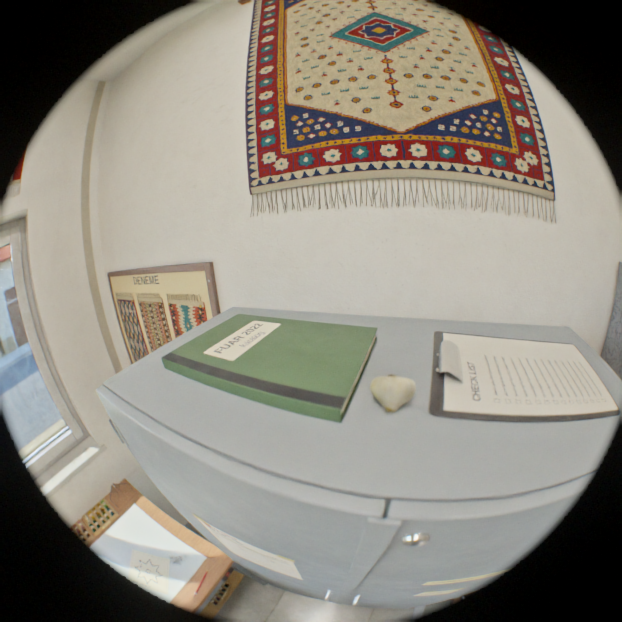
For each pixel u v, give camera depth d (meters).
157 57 0.466
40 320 0.615
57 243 0.629
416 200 0.436
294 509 0.168
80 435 0.768
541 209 0.334
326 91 0.398
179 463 0.221
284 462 0.195
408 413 0.243
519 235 0.375
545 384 0.220
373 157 0.425
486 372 0.280
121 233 0.772
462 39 0.227
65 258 0.684
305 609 0.660
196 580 0.442
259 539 0.253
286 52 0.376
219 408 0.268
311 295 0.579
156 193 0.648
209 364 0.327
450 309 0.479
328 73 0.378
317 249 0.539
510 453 0.154
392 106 0.371
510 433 0.177
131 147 0.632
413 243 0.466
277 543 0.235
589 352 0.249
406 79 0.334
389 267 0.499
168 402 0.272
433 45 0.268
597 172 0.213
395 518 0.133
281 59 0.388
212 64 0.443
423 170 0.402
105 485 0.744
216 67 0.445
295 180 0.493
